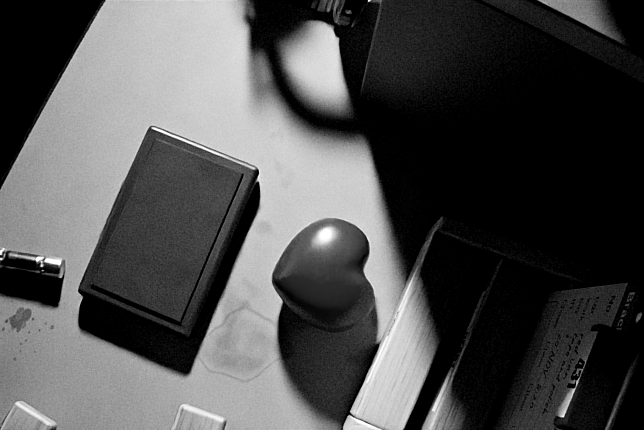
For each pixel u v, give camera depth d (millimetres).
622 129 430
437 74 480
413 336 521
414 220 585
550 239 586
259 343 569
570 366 437
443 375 532
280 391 565
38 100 1525
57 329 564
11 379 558
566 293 488
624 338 378
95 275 555
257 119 590
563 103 436
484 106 491
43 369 560
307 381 566
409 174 589
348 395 566
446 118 539
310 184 585
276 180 585
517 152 536
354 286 536
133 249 558
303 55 598
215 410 561
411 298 525
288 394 565
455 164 591
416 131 590
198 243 560
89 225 575
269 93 593
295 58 597
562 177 538
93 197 578
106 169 581
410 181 588
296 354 569
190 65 594
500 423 495
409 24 435
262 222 580
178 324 554
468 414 500
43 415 546
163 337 567
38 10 1550
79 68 590
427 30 432
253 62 596
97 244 560
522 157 540
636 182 486
